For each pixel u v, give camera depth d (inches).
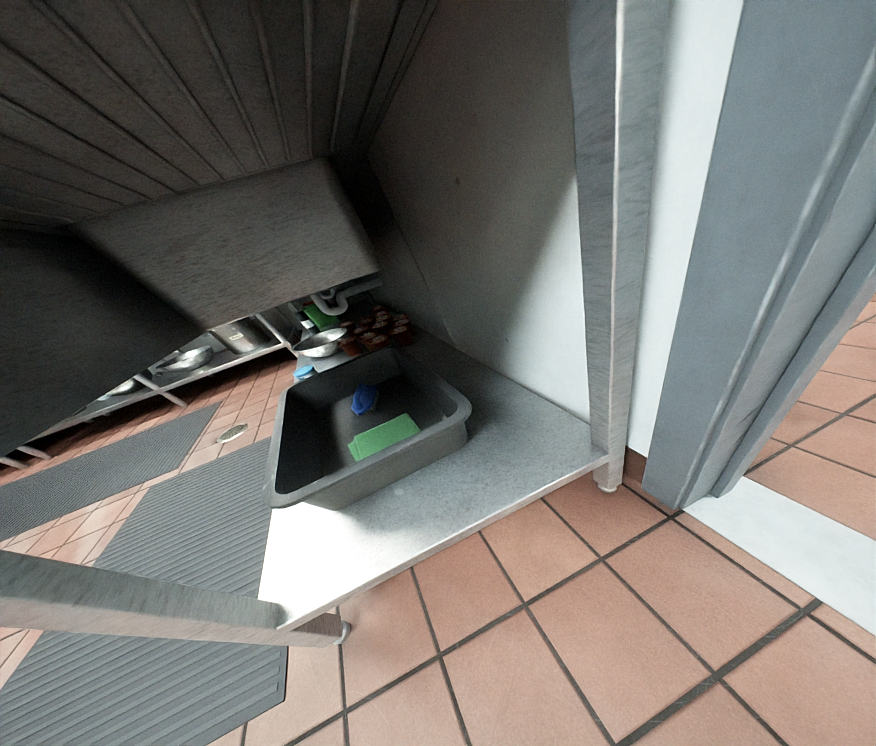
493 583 18.66
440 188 19.97
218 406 64.38
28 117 9.60
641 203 8.18
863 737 10.76
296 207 23.67
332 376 32.73
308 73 12.03
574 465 17.23
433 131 16.83
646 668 13.72
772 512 17.65
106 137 12.07
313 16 9.37
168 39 8.67
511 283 19.77
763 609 14.28
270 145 17.63
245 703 16.82
